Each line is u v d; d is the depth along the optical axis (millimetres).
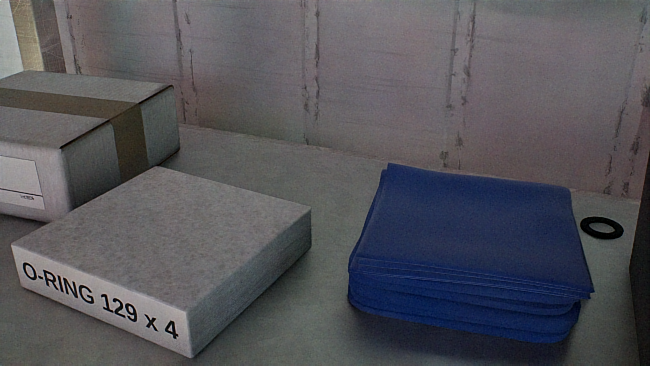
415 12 774
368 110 852
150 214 518
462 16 758
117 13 949
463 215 510
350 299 475
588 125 748
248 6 859
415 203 526
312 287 496
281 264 505
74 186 562
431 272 442
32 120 598
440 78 795
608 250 543
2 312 469
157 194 550
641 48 697
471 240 475
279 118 913
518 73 755
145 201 539
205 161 708
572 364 419
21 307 474
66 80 710
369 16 799
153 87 687
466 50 772
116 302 440
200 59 924
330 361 422
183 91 963
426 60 793
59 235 489
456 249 461
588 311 469
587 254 538
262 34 868
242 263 455
